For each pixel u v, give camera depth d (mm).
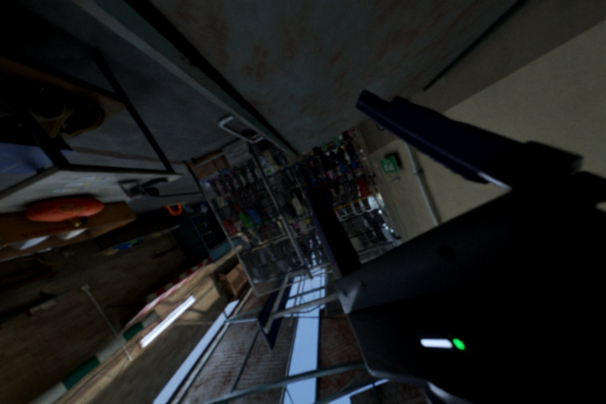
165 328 4080
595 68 396
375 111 96
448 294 57
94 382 2985
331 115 510
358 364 2785
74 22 826
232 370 4179
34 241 968
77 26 839
